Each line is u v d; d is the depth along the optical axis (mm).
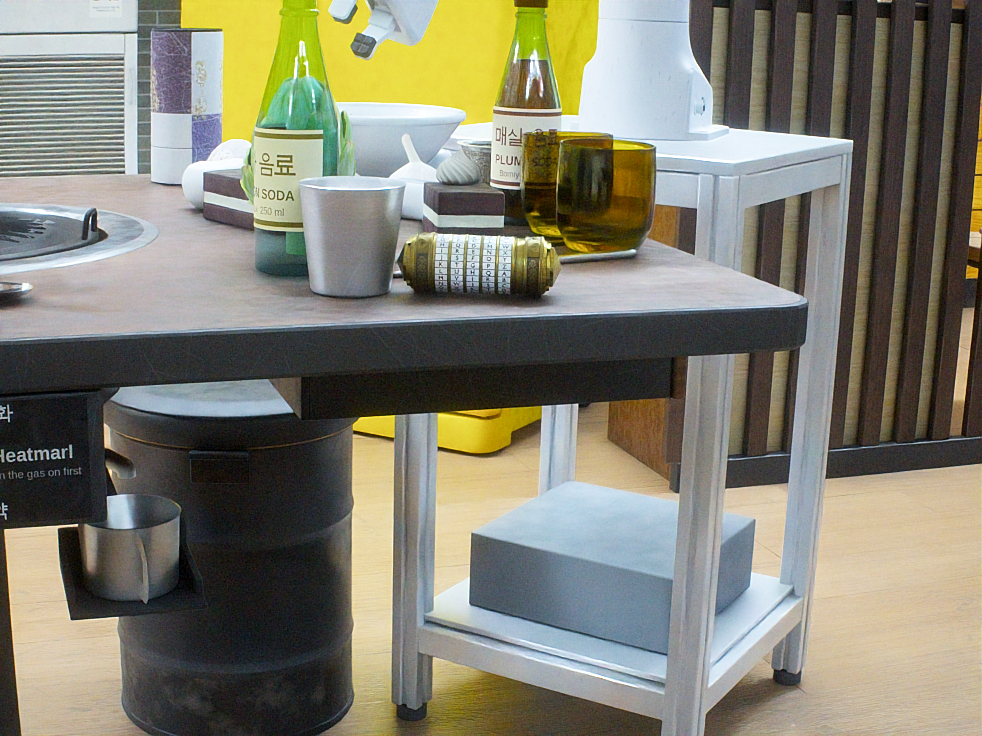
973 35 2899
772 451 2997
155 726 1873
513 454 3128
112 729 1888
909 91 2879
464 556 2548
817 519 2044
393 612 1926
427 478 1886
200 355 882
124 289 992
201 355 882
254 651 1826
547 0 1286
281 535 1803
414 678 1931
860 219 2910
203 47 1500
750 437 2944
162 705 1857
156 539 1108
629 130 1785
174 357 877
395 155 1456
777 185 1703
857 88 2836
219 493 1767
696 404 1651
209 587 1797
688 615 1716
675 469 2906
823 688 2083
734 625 1920
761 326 1009
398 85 3011
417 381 1151
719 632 1897
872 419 3036
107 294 974
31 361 848
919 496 2935
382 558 2525
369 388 1139
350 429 1893
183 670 1827
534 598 1905
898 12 2827
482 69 2916
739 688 2081
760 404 2933
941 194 2999
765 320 1009
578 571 1864
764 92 2804
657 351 986
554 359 962
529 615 1914
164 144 1521
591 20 3297
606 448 3191
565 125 1944
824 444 2017
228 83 3207
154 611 1103
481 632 1887
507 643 1873
